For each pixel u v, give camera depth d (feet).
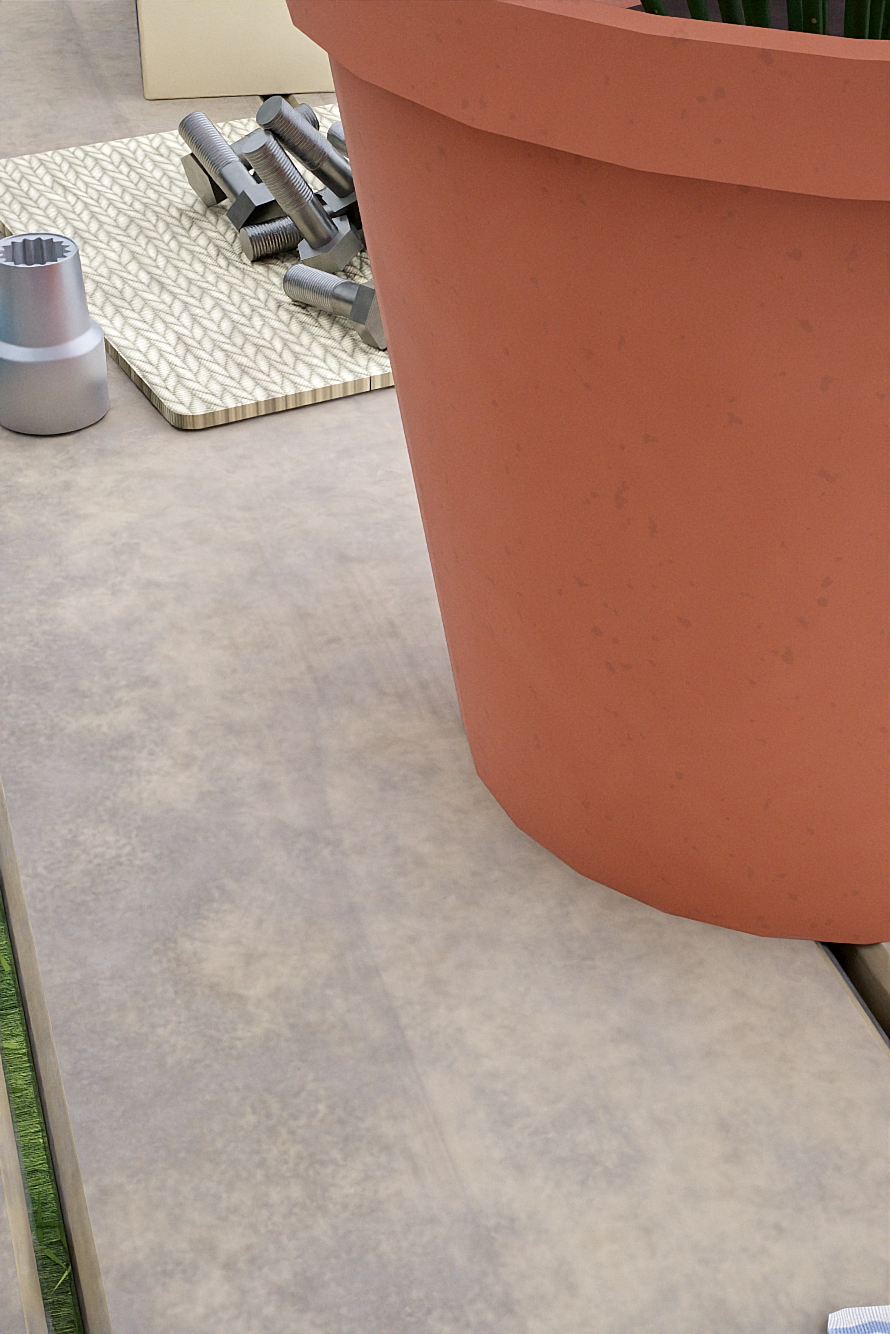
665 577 1.094
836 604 1.071
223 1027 1.190
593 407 1.049
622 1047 1.179
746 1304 1.034
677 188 0.938
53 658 1.496
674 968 1.233
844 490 1.021
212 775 1.384
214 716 1.439
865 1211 1.083
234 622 1.536
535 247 1.007
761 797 1.177
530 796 1.304
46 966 1.231
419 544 1.629
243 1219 1.076
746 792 1.179
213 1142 1.119
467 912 1.273
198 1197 1.088
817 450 1.006
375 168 1.104
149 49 2.418
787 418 0.999
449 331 1.102
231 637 1.520
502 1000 1.210
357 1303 1.033
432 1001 1.209
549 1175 1.101
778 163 0.893
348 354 1.865
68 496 1.687
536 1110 1.139
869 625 1.079
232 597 1.564
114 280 1.993
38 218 2.116
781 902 1.233
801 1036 1.187
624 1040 1.184
